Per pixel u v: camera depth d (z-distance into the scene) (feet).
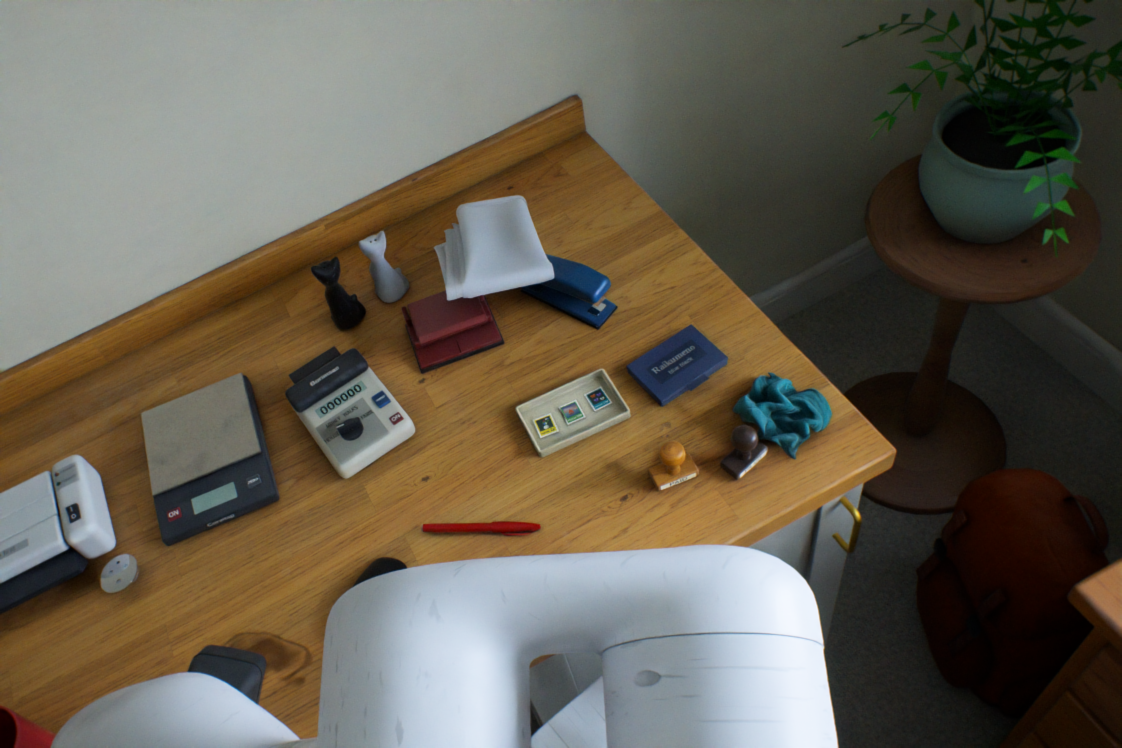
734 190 5.719
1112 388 5.882
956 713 5.109
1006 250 4.362
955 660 4.798
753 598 1.123
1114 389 5.870
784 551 3.956
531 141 4.684
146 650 3.551
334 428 3.852
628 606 1.156
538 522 3.529
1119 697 3.234
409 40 4.091
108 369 4.486
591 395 3.801
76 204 3.947
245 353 4.362
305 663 3.385
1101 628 3.016
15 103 3.563
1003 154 4.095
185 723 1.527
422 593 1.187
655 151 5.201
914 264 4.423
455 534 3.572
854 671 5.345
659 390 3.709
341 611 1.233
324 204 4.490
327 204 4.497
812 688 1.110
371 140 4.358
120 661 3.546
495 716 1.152
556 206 4.513
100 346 4.411
